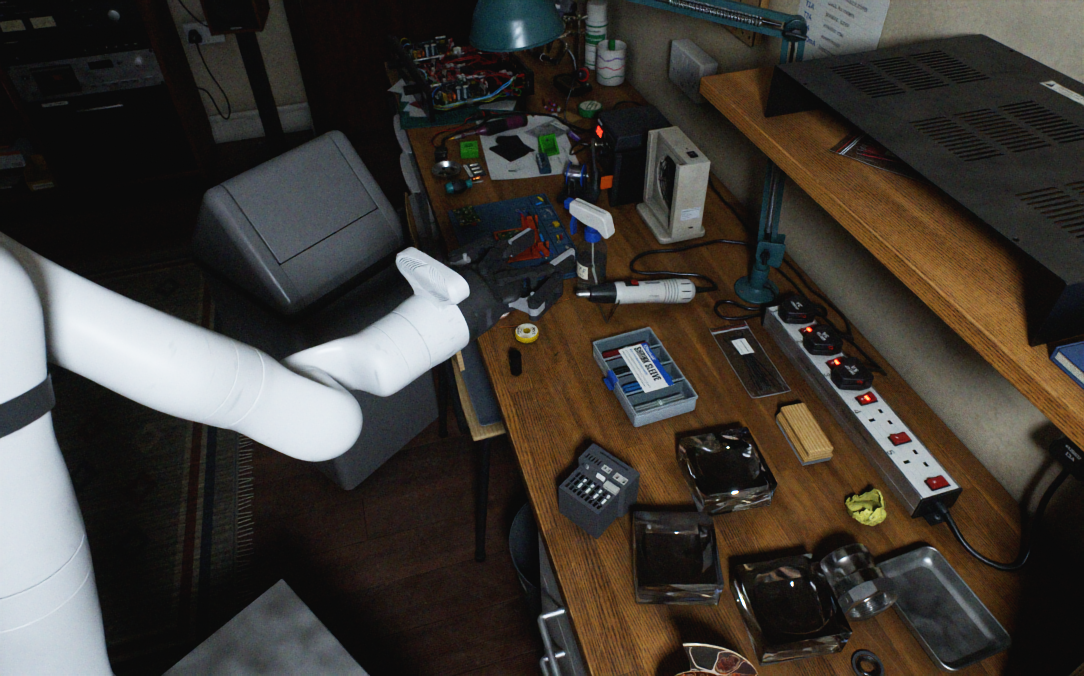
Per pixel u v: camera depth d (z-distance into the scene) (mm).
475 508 1872
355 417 651
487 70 1946
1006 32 866
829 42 1176
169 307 2489
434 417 2068
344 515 1866
